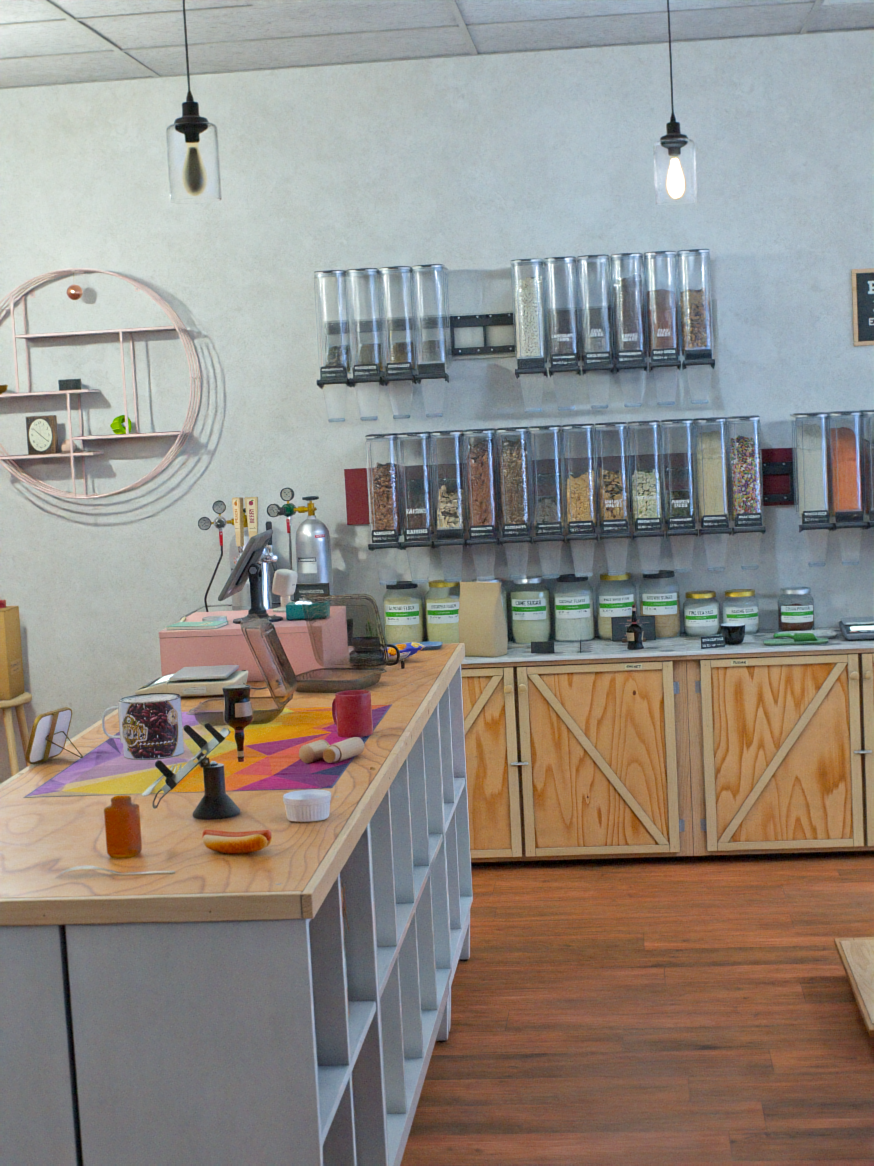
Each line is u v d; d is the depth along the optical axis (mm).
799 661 7080
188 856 3373
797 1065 5035
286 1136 3136
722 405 7547
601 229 7524
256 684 5413
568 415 7606
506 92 7505
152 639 7847
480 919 6606
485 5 6572
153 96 7632
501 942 6316
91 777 4146
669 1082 4963
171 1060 3142
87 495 7644
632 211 7506
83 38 6777
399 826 4600
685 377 7550
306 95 7577
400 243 7600
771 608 7607
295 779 4010
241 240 7656
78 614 7865
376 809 4229
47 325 7760
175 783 3640
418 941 4996
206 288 7687
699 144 7458
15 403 7803
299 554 7473
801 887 6799
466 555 7697
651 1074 5028
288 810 3612
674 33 7272
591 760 7193
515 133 7518
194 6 6333
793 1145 4507
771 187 7449
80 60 7188
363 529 7724
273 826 3579
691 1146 4535
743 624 7259
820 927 6291
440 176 7560
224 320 7693
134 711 4314
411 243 7596
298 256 7641
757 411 7537
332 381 7313
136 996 3136
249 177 7628
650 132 7470
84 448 7796
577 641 7526
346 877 3858
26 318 7765
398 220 7592
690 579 7625
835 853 7227
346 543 7736
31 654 7900
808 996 5594
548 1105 4847
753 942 6164
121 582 7836
